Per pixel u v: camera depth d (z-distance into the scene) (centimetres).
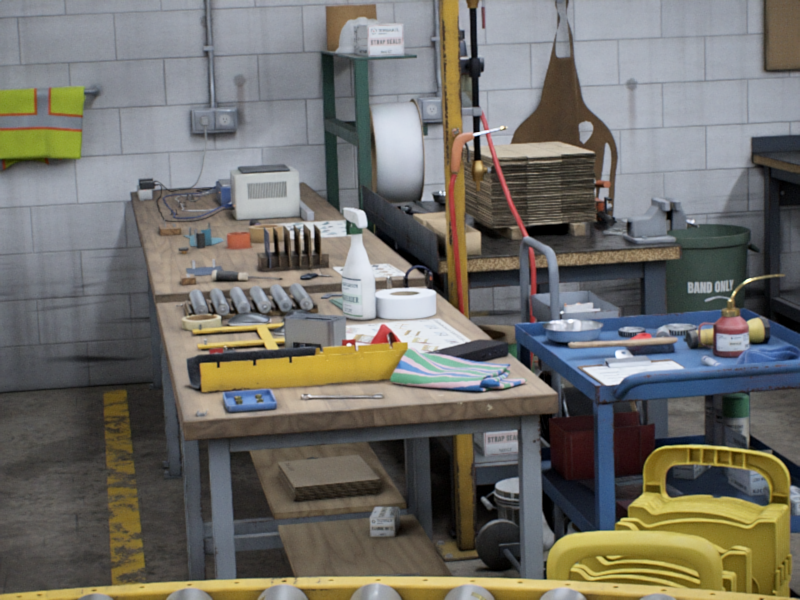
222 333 452.3
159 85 792.7
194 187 802.1
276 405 367.3
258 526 523.3
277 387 387.4
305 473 548.0
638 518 347.1
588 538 297.6
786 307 825.7
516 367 399.5
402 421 368.2
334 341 419.0
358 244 462.5
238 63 797.0
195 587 260.4
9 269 794.1
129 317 806.2
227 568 371.0
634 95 829.2
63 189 792.7
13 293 796.0
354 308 462.4
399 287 514.7
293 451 593.4
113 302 804.0
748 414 445.1
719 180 842.3
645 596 249.2
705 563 294.2
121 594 259.2
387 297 463.7
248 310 470.6
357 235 462.2
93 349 805.7
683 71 831.4
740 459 349.4
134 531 586.6
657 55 828.1
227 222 672.5
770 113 841.5
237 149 802.7
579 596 251.3
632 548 295.7
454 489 565.1
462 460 546.2
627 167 834.0
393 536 496.6
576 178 589.9
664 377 379.0
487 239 587.6
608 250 556.8
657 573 307.2
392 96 810.7
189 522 503.8
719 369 381.1
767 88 839.4
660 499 352.6
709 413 463.9
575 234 586.4
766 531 334.7
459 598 250.0
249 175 674.6
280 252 545.2
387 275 520.9
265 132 803.6
